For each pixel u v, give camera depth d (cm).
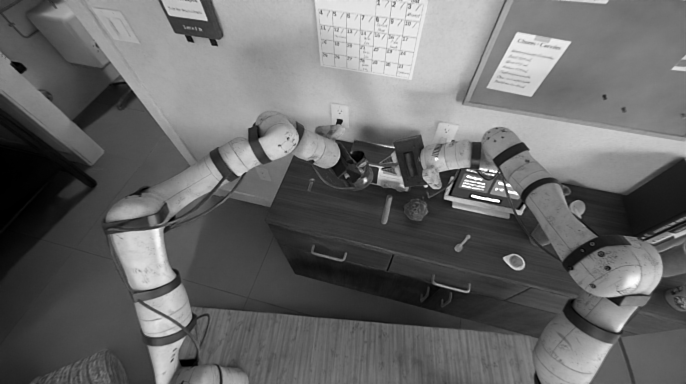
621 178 104.7
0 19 193.5
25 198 180.1
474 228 103.5
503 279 95.3
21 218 199.5
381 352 96.3
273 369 94.1
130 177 216.6
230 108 127.5
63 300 170.8
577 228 48.3
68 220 198.3
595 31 68.7
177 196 60.6
